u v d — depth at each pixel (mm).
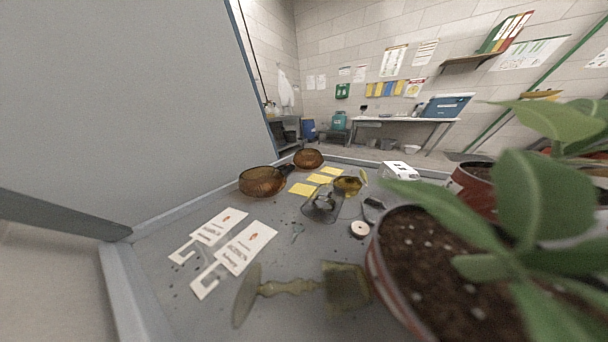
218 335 115
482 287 79
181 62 227
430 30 1513
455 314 69
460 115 1886
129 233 185
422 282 81
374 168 423
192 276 157
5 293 98
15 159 146
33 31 134
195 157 294
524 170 68
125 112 197
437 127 2061
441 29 1476
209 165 326
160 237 208
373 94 2196
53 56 145
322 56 2159
